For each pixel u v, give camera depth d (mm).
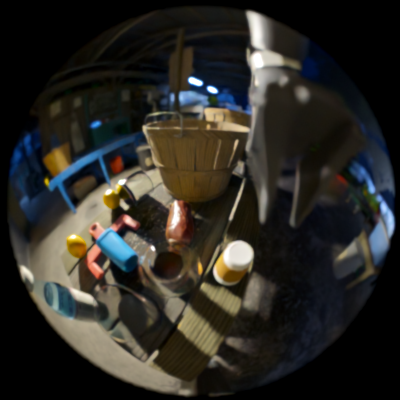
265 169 76
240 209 390
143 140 1759
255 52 56
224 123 455
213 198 418
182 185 357
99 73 1002
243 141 294
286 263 726
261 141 60
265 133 54
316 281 528
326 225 999
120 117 2462
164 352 84
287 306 456
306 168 87
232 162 331
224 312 166
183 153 270
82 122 1576
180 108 1728
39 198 984
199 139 238
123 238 278
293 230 979
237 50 1227
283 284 598
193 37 704
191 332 130
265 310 477
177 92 1382
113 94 1910
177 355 82
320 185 64
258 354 210
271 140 57
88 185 1215
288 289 558
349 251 398
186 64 1041
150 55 1787
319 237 876
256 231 323
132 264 208
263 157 70
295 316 368
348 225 942
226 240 301
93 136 1865
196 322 149
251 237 308
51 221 733
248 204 411
